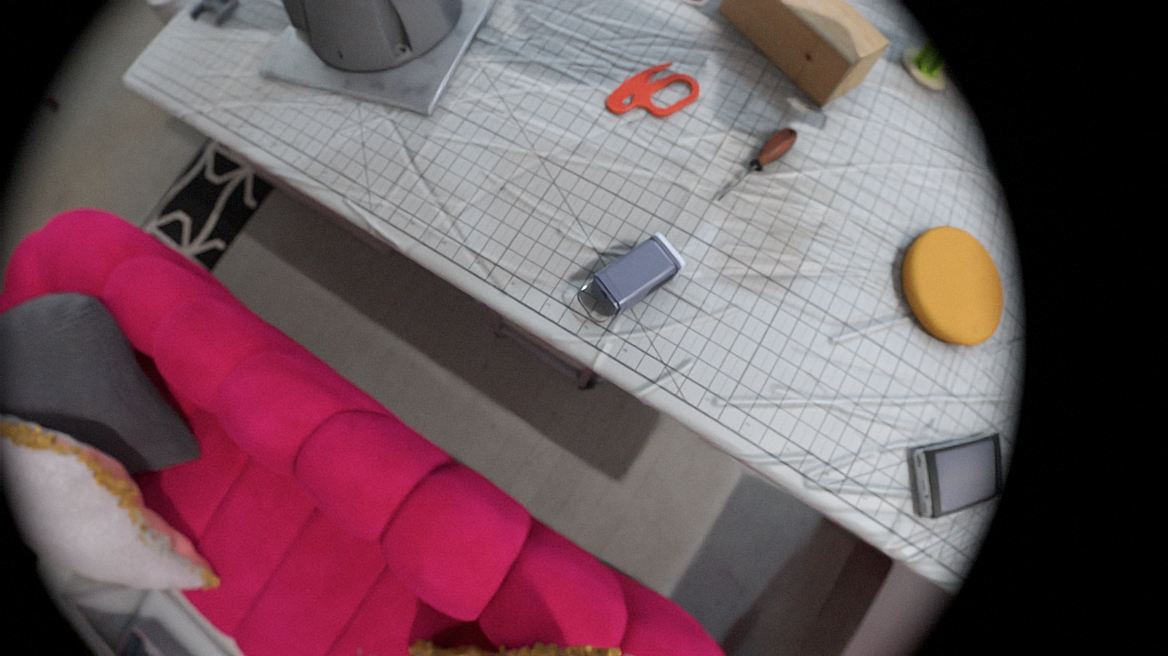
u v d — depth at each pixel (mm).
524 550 804
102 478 715
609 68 589
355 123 613
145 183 1814
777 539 1267
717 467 1333
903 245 496
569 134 572
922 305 457
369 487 789
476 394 1459
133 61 2026
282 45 649
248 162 1580
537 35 614
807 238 510
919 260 465
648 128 563
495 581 738
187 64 686
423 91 597
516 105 591
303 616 1005
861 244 502
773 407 475
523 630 706
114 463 787
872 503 440
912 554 422
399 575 776
